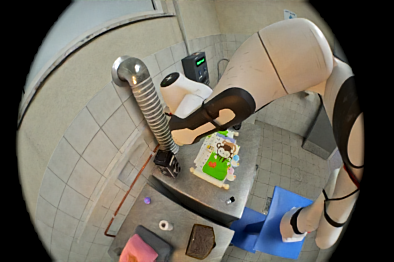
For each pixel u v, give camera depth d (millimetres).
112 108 422
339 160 750
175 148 707
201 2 631
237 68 135
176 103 349
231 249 943
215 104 172
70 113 244
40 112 100
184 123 254
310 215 172
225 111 173
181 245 411
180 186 605
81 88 260
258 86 129
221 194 530
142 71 367
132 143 547
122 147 523
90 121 337
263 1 453
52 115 163
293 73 80
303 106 1176
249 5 629
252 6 619
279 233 324
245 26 940
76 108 265
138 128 593
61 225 162
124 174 562
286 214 354
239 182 542
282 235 305
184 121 252
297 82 86
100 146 406
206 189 565
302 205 344
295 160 1328
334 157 883
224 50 1414
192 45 784
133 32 354
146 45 457
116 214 493
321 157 1077
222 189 544
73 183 280
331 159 920
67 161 253
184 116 267
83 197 327
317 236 76
